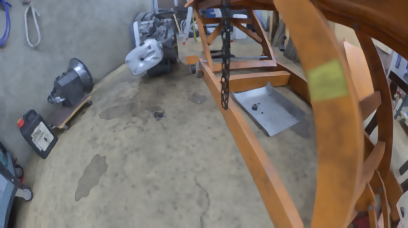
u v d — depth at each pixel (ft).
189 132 1.887
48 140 1.480
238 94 2.385
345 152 0.396
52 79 2.001
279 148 1.575
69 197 0.990
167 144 1.738
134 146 1.717
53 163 1.329
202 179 1.356
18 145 0.953
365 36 0.716
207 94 2.604
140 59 2.508
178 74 3.428
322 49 0.441
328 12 1.070
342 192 0.380
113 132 1.931
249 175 1.351
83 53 2.898
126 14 4.288
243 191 1.220
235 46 5.643
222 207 1.112
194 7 2.905
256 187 1.235
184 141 1.768
